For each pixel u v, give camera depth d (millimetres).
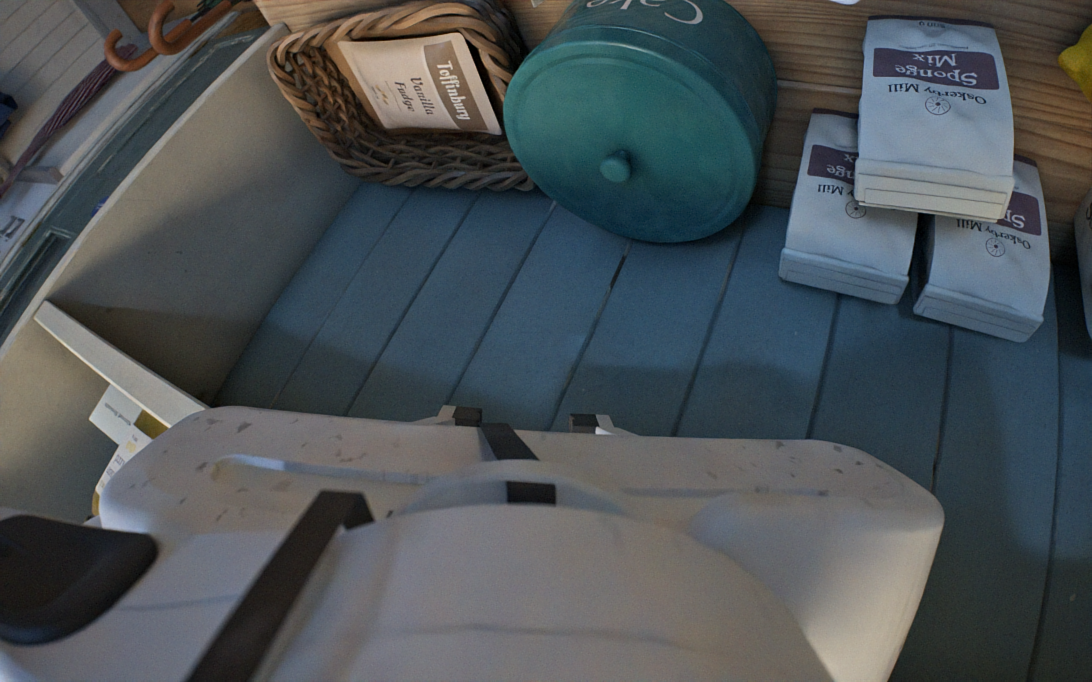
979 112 251
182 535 61
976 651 285
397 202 695
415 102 553
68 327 370
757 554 94
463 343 544
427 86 528
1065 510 307
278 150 618
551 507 60
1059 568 289
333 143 637
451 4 400
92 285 456
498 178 570
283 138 620
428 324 570
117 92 1777
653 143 398
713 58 347
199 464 116
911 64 287
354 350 580
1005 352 383
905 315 429
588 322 516
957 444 362
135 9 2082
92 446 479
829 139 393
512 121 439
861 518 95
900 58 292
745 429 422
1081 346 361
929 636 302
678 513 120
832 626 97
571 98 393
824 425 404
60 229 1333
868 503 100
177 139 502
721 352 463
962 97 259
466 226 632
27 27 1750
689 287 506
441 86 524
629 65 347
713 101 343
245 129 571
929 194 271
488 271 585
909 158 269
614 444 154
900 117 271
